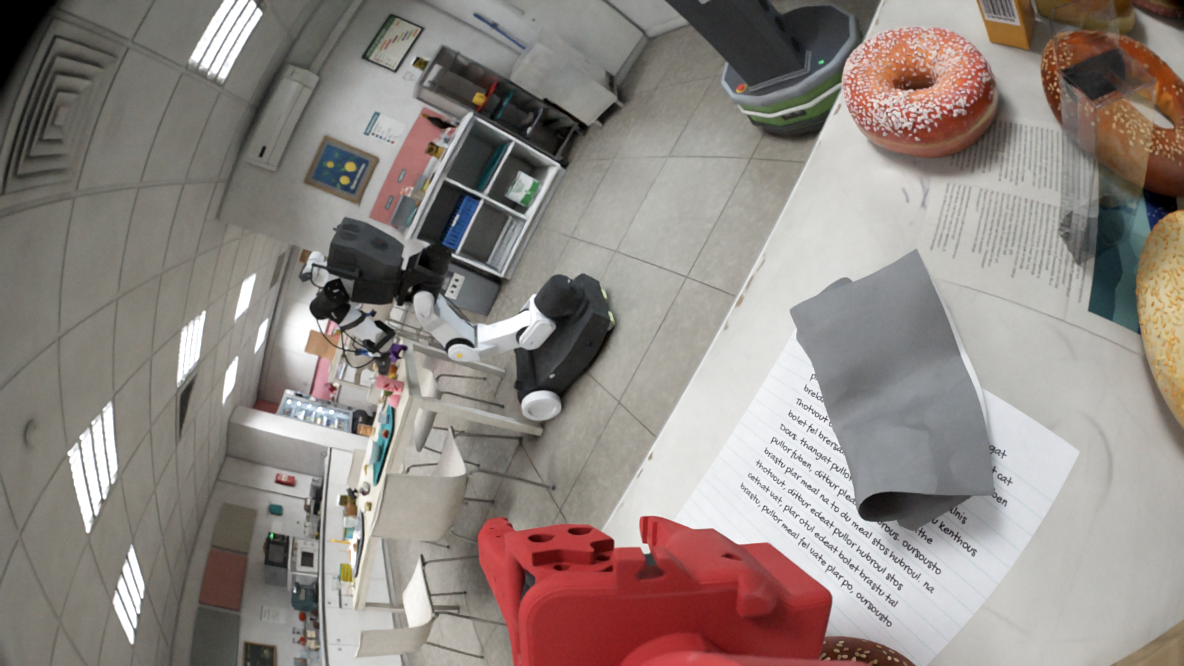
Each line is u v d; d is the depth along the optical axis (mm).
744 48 1010
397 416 1790
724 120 1669
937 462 121
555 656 65
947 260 160
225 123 1470
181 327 2009
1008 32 107
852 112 185
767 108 1200
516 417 2427
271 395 6303
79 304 668
